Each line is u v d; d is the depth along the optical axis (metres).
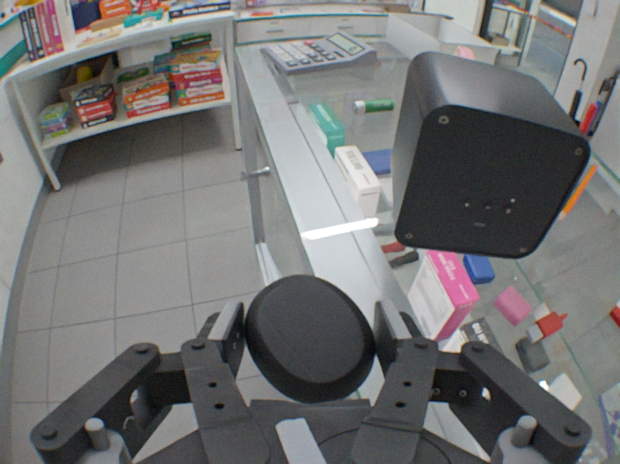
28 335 1.146
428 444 0.067
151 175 1.856
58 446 0.053
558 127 0.173
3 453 0.723
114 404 0.077
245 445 0.058
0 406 0.839
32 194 1.526
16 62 1.288
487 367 0.093
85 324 1.229
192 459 0.061
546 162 0.191
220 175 1.863
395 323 0.129
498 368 0.092
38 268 1.386
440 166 0.208
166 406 0.104
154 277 1.414
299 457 0.064
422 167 0.210
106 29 1.452
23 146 1.439
